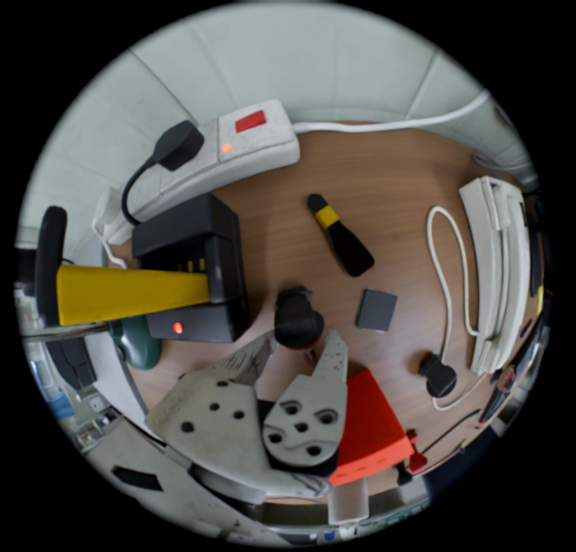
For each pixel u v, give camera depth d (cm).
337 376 6.0
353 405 8.3
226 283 9.3
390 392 10.9
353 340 11.5
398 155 10.7
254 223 12.6
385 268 11.2
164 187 10.0
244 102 9.9
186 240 8.8
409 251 10.9
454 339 9.9
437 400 9.7
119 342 12.7
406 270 10.9
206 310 9.3
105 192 9.1
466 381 9.0
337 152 11.6
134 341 12.2
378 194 11.2
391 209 11.0
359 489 6.7
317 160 11.9
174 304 6.3
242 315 10.8
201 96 7.7
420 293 10.7
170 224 8.6
